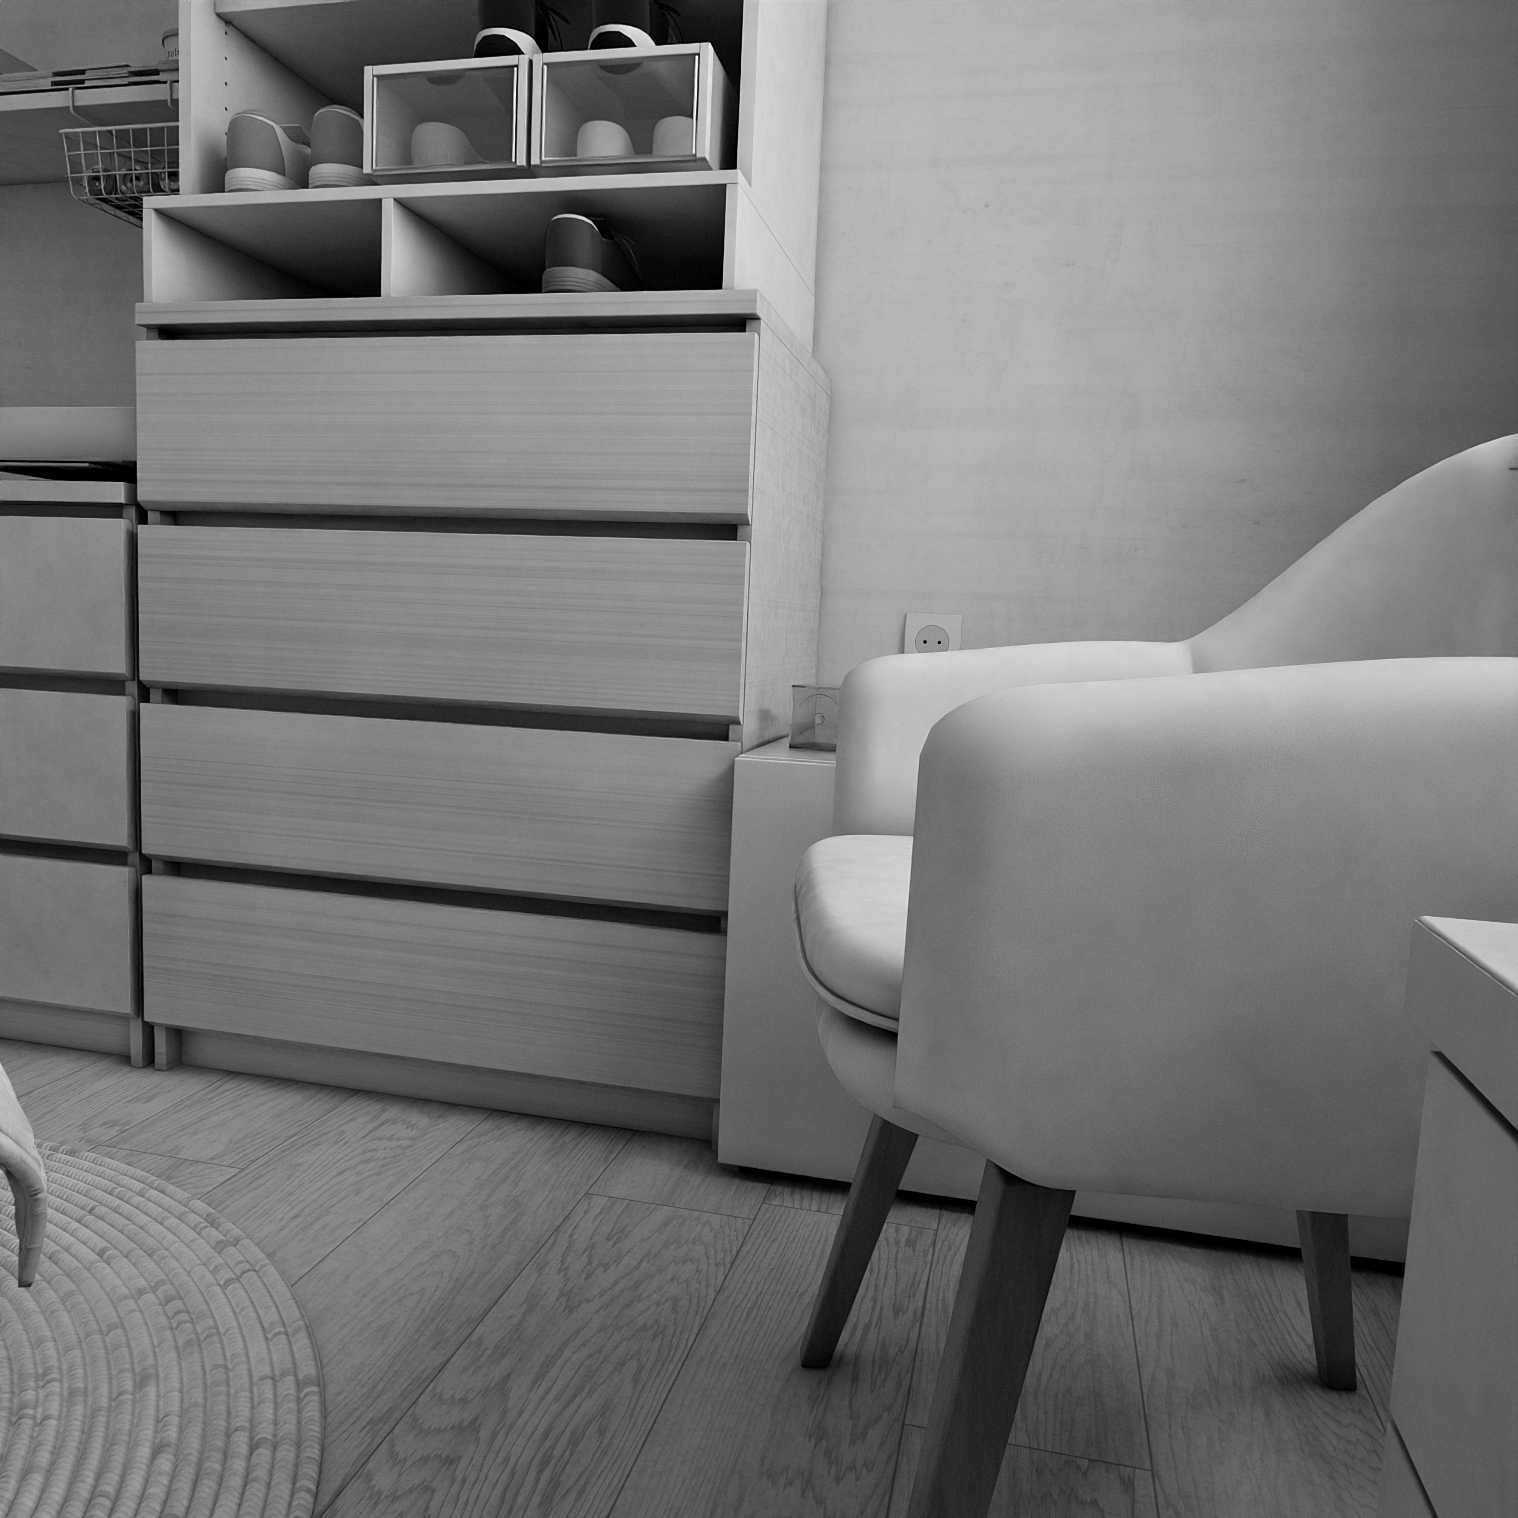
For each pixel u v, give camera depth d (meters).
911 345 1.770
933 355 1.764
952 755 0.487
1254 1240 1.256
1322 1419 0.999
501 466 1.412
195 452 1.503
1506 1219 0.347
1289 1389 1.038
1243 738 0.476
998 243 1.728
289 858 1.530
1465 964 0.375
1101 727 0.478
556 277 1.382
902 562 1.804
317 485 1.469
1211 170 1.654
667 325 1.395
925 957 0.508
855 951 0.619
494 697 1.443
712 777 1.390
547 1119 1.531
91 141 1.876
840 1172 1.354
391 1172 1.368
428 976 1.500
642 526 1.431
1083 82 1.681
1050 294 1.718
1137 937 0.490
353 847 1.507
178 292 1.550
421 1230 1.242
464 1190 1.333
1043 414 1.737
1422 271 1.607
